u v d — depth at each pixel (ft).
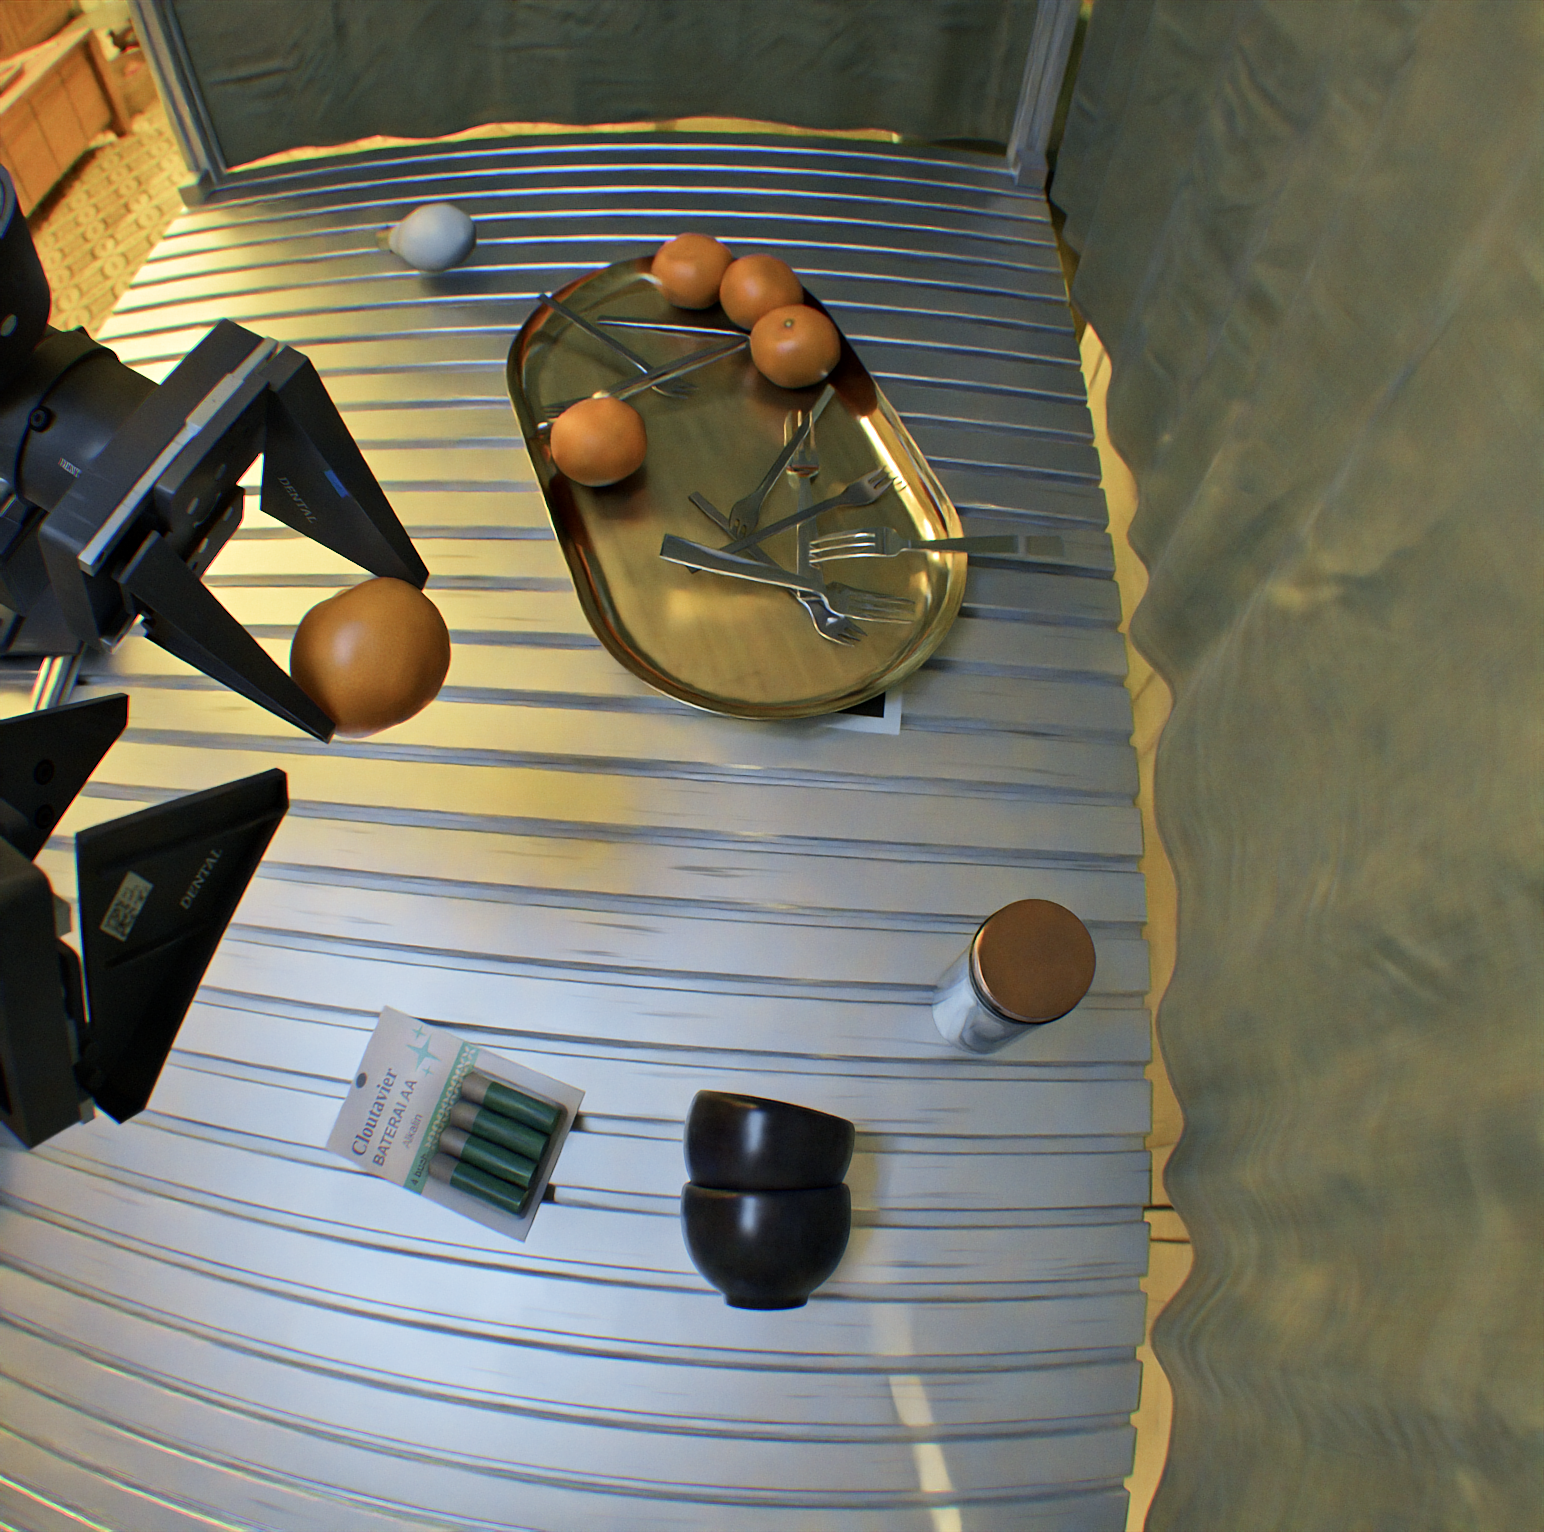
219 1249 1.449
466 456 2.110
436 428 2.143
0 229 0.597
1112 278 2.172
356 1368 1.422
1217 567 1.632
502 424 2.148
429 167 2.596
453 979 1.669
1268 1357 1.060
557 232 2.440
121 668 1.885
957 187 2.593
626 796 1.811
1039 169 2.533
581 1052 1.669
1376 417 1.099
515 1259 1.523
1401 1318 0.845
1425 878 0.925
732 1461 1.366
